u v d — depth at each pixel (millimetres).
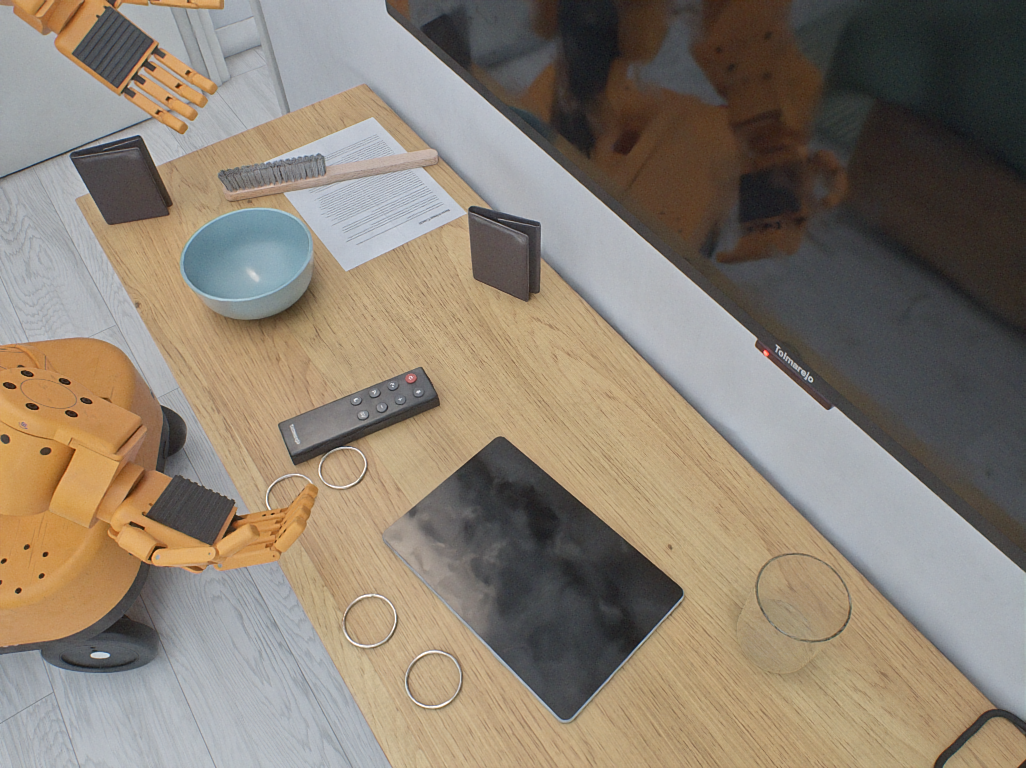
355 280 996
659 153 483
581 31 490
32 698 1474
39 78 2209
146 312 972
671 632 732
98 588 1278
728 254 474
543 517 794
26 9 883
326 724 1436
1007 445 371
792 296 445
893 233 368
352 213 1066
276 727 1435
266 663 1501
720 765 667
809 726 683
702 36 408
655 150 485
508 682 710
